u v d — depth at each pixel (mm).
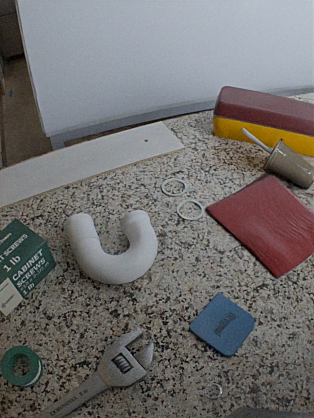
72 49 740
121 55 807
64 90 815
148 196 561
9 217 527
